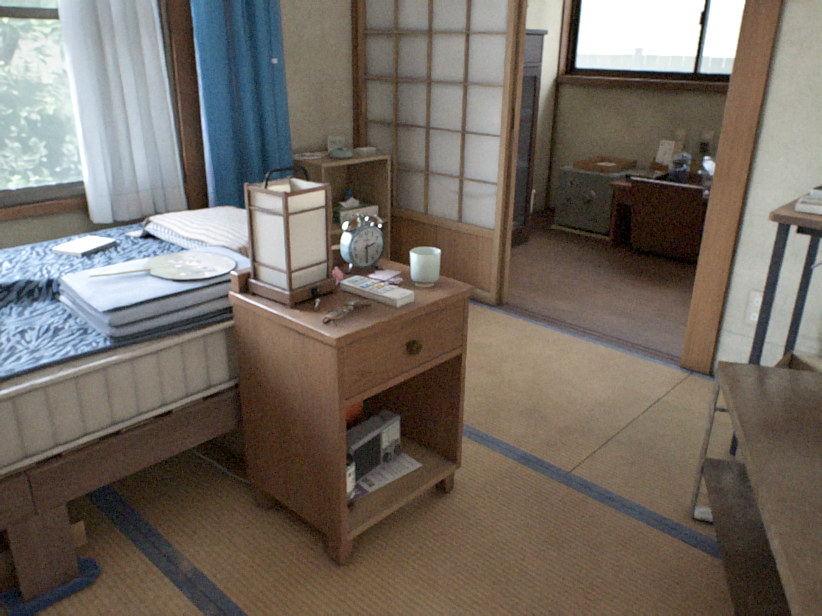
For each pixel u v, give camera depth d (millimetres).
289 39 3155
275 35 2907
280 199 1458
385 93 3431
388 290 1568
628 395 2442
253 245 1560
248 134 2875
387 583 1569
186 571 1592
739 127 2300
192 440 1700
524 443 2134
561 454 2080
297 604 1506
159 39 2602
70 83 2479
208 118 2798
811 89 2145
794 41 2143
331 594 1535
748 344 2481
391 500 1702
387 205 3459
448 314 1648
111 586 1545
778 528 1099
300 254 1522
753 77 2233
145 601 1506
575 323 3071
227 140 2843
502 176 3039
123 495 1855
